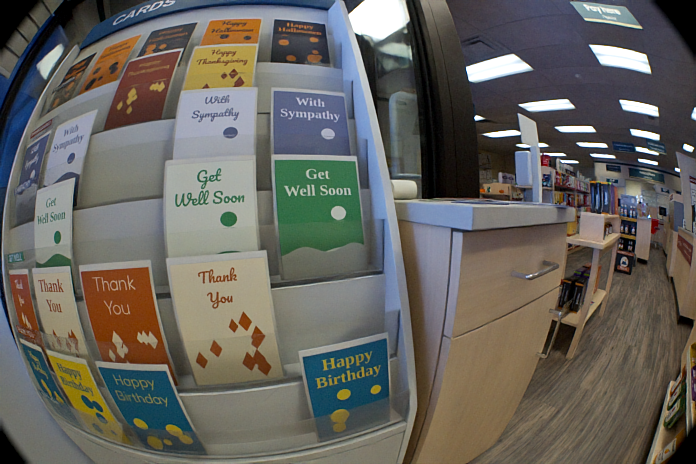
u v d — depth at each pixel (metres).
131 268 0.273
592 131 4.013
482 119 5.457
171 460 0.219
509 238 0.393
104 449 0.144
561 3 0.611
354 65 0.442
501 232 0.381
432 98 0.760
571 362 1.111
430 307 0.406
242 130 0.378
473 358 0.405
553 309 0.539
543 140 6.327
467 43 2.279
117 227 0.291
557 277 0.516
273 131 0.399
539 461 0.475
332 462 0.337
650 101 0.882
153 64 0.319
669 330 0.553
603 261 3.219
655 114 1.041
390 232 0.406
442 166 0.777
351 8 1.170
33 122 0.140
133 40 0.297
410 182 0.595
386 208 0.410
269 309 0.345
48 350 0.155
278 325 0.365
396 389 0.413
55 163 0.223
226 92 0.366
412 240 0.435
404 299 0.400
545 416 0.762
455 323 0.365
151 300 0.282
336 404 0.351
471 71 3.048
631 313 1.322
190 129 0.344
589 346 1.192
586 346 1.208
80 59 0.223
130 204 0.297
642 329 0.971
